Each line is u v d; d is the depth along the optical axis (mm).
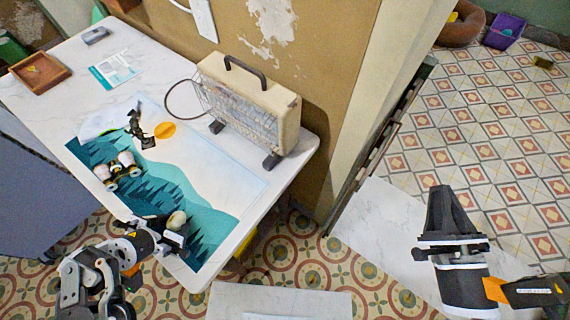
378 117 582
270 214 1200
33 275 1281
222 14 602
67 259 365
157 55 879
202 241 564
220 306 784
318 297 789
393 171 1511
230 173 645
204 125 724
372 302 1182
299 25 483
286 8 474
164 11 761
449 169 1507
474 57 1973
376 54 428
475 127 1650
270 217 1192
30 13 1828
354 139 634
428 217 325
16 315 1197
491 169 1500
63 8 1800
